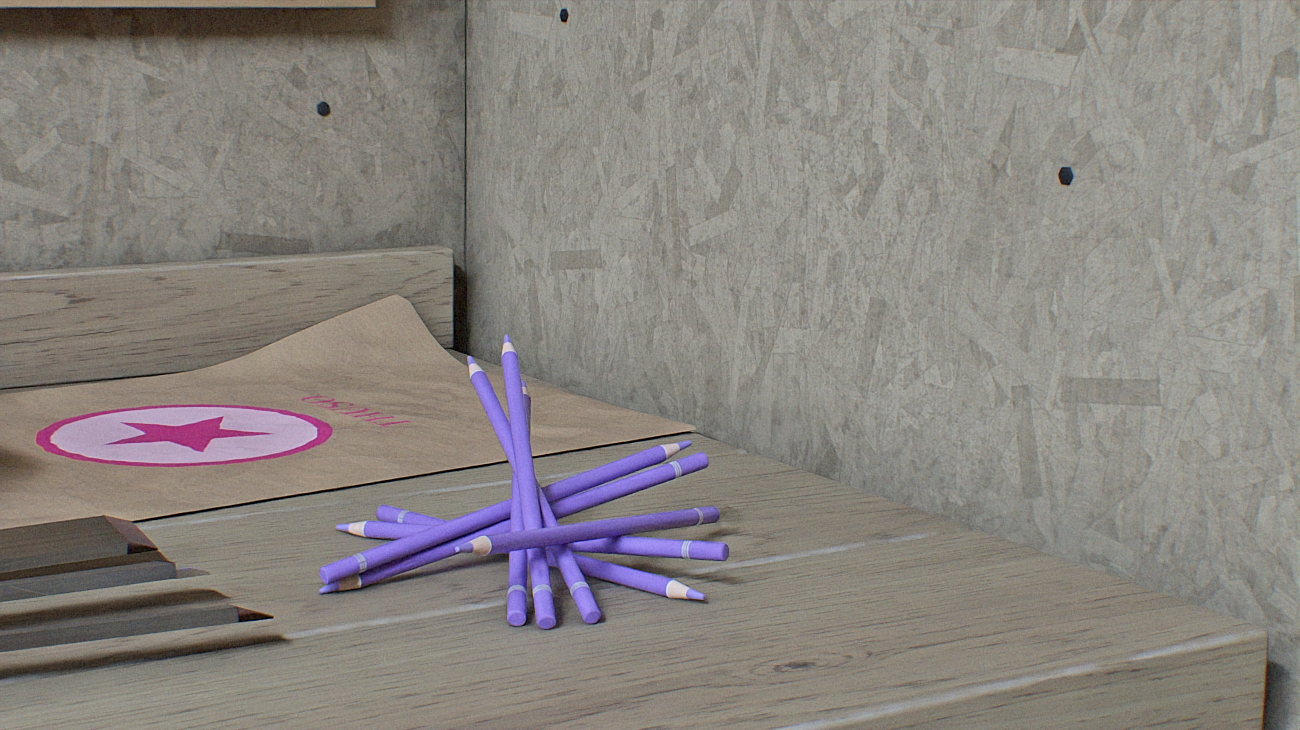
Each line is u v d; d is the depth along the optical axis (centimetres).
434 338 130.0
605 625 80.4
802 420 108.3
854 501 99.0
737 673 75.3
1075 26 90.3
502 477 102.3
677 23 114.6
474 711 71.2
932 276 99.2
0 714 70.2
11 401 116.1
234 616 75.6
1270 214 82.5
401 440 108.9
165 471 101.8
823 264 105.9
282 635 78.7
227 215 127.6
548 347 128.6
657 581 84.0
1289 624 83.4
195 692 72.5
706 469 104.5
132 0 120.2
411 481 101.2
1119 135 88.7
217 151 126.7
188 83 125.1
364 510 95.9
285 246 129.8
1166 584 88.6
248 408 115.6
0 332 119.3
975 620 81.7
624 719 70.7
